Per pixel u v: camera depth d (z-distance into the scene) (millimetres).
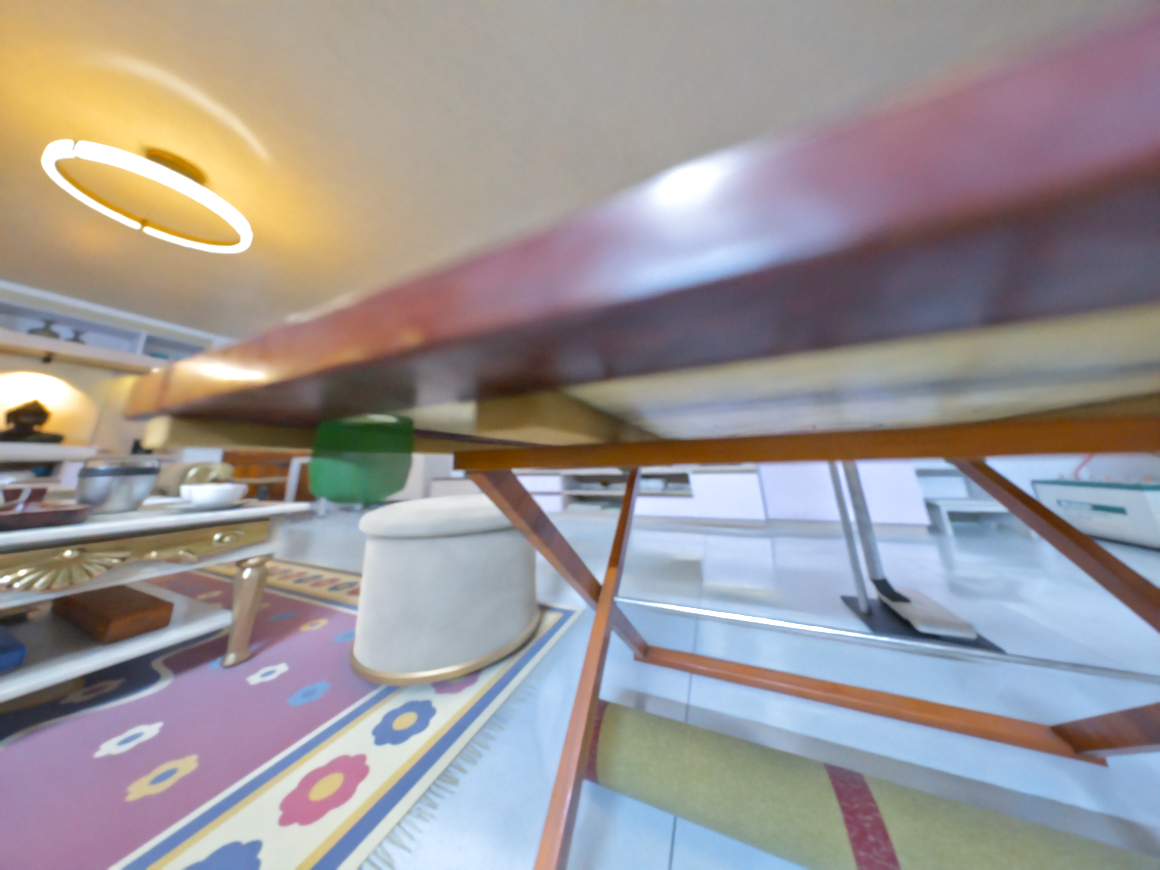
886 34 1192
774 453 173
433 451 307
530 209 1959
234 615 672
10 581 447
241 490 715
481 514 660
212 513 627
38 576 467
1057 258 50
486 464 251
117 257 2291
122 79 1267
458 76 1286
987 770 402
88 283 2588
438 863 322
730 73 1299
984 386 169
